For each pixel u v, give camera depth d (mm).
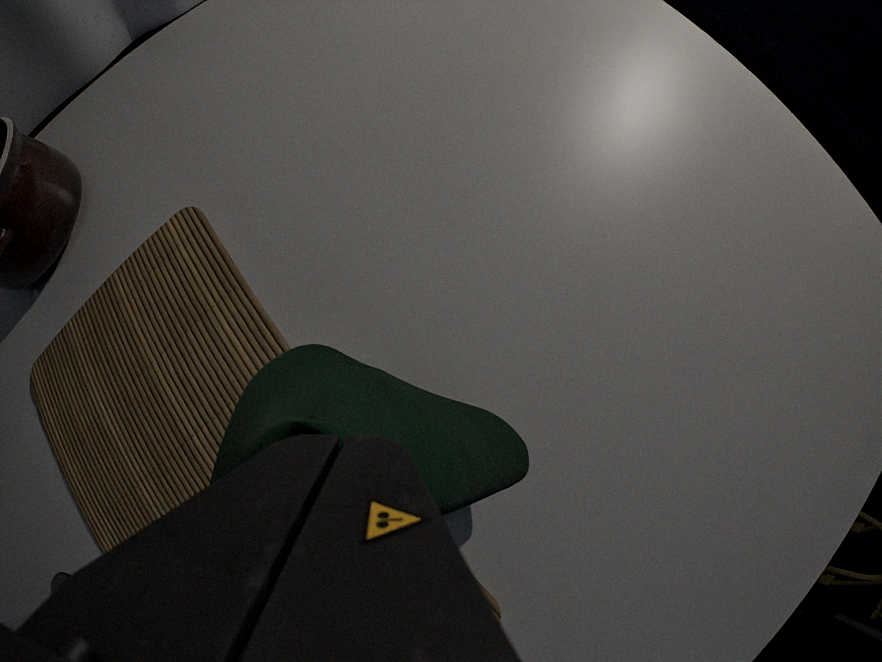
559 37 366
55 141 371
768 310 293
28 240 270
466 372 292
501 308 301
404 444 132
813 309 291
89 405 290
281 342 296
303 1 395
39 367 300
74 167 319
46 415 289
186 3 400
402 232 316
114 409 289
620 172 324
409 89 349
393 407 147
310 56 367
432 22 374
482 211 318
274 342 297
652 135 334
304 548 57
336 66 361
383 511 66
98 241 330
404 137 336
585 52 360
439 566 53
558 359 291
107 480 276
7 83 307
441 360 294
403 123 340
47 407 291
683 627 238
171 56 387
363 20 378
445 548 57
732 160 328
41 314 316
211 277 310
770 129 339
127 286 312
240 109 354
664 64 358
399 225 317
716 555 250
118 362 298
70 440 283
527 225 314
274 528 61
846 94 1327
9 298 324
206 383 292
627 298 299
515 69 353
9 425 292
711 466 267
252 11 397
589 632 244
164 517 61
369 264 311
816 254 303
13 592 251
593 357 291
